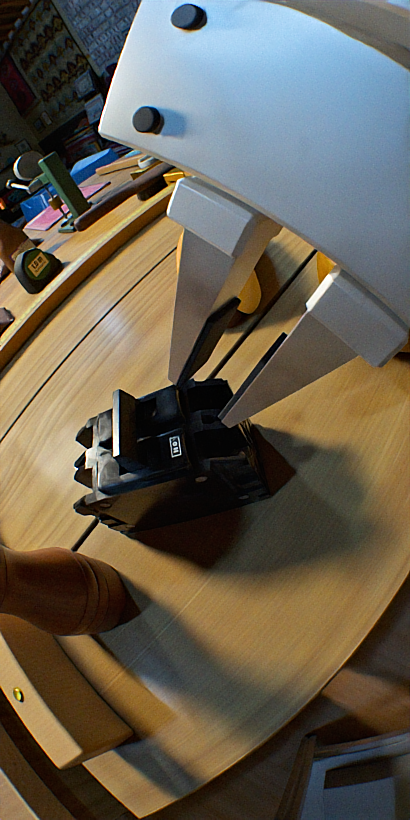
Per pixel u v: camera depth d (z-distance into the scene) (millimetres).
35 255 437
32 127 5014
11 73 3340
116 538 195
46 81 3421
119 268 391
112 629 160
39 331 383
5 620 142
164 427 155
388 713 479
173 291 315
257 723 105
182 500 158
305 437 190
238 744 99
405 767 254
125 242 432
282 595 145
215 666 132
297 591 144
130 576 177
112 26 2078
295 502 171
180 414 151
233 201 62
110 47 2469
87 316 352
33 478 249
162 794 81
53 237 703
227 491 158
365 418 181
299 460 183
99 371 289
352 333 64
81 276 406
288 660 124
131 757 102
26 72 3263
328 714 545
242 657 132
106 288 373
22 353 371
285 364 83
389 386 186
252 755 517
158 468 138
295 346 78
